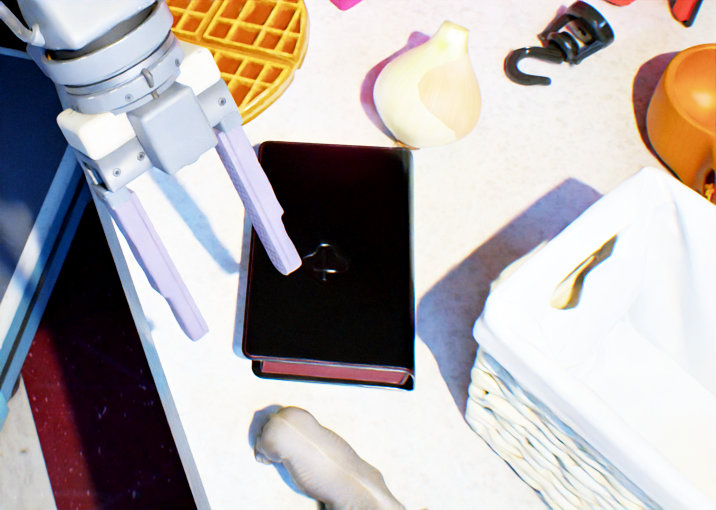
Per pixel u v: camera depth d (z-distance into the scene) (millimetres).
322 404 781
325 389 787
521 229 846
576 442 659
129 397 1671
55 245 1642
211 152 909
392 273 799
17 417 1667
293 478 716
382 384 783
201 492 770
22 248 1571
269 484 752
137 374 1691
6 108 1714
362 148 862
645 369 760
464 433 761
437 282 827
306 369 783
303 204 837
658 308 732
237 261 850
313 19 980
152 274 628
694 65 861
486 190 868
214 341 814
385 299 788
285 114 924
